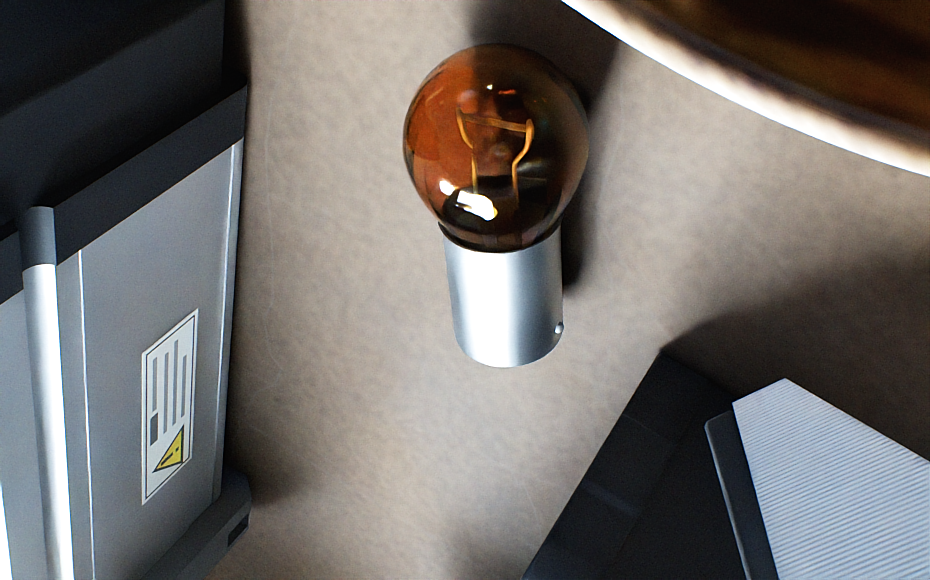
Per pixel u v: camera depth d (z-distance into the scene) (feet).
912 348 0.480
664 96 0.471
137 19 0.487
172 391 0.634
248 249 0.648
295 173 0.597
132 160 0.507
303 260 0.631
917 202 0.444
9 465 0.524
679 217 0.500
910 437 0.505
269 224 0.628
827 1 0.262
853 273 0.474
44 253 0.487
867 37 0.250
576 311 0.557
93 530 0.623
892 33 0.255
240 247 0.650
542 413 0.608
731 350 0.526
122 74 0.486
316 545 0.784
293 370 0.689
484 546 0.695
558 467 0.625
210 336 0.651
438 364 0.625
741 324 0.515
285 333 0.673
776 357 0.516
